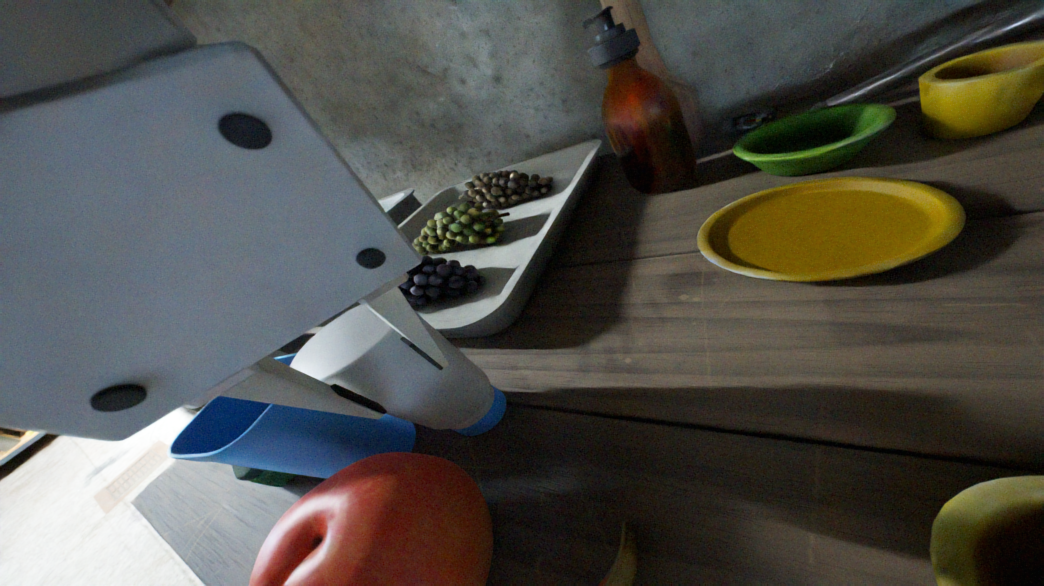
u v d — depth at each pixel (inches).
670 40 15.83
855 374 6.05
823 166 10.57
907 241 7.46
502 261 14.87
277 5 19.05
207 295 2.41
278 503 9.25
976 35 10.52
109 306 2.08
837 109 11.26
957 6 12.76
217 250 2.31
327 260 2.87
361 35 19.24
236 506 9.82
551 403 8.20
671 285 9.67
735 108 17.48
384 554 4.41
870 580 4.21
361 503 4.92
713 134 16.70
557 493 6.52
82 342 2.08
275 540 4.93
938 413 5.18
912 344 6.05
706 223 10.49
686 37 15.59
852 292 7.28
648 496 5.87
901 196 8.48
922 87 9.25
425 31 18.21
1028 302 5.84
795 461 5.43
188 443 6.75
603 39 10.59
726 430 6.35
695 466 5.94
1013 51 8.71
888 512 4.60
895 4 13.12
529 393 8.70
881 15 13.45
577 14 15.91
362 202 2.82
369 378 5.66
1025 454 4.50
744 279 8.77
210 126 1.98
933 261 7.09
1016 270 6.31
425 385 6.37
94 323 2.08
